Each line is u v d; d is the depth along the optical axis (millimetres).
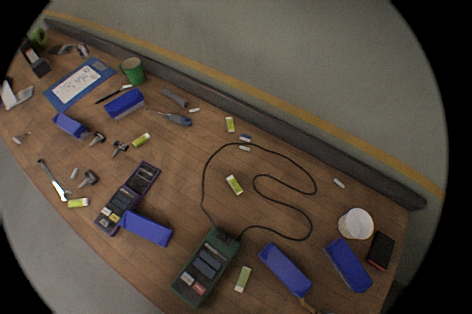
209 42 605
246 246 571
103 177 668
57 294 1195
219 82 724
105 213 579
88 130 760
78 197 634
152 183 656
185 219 607
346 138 585
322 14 375
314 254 558
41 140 739
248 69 604
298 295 461
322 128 613
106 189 649
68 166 686
